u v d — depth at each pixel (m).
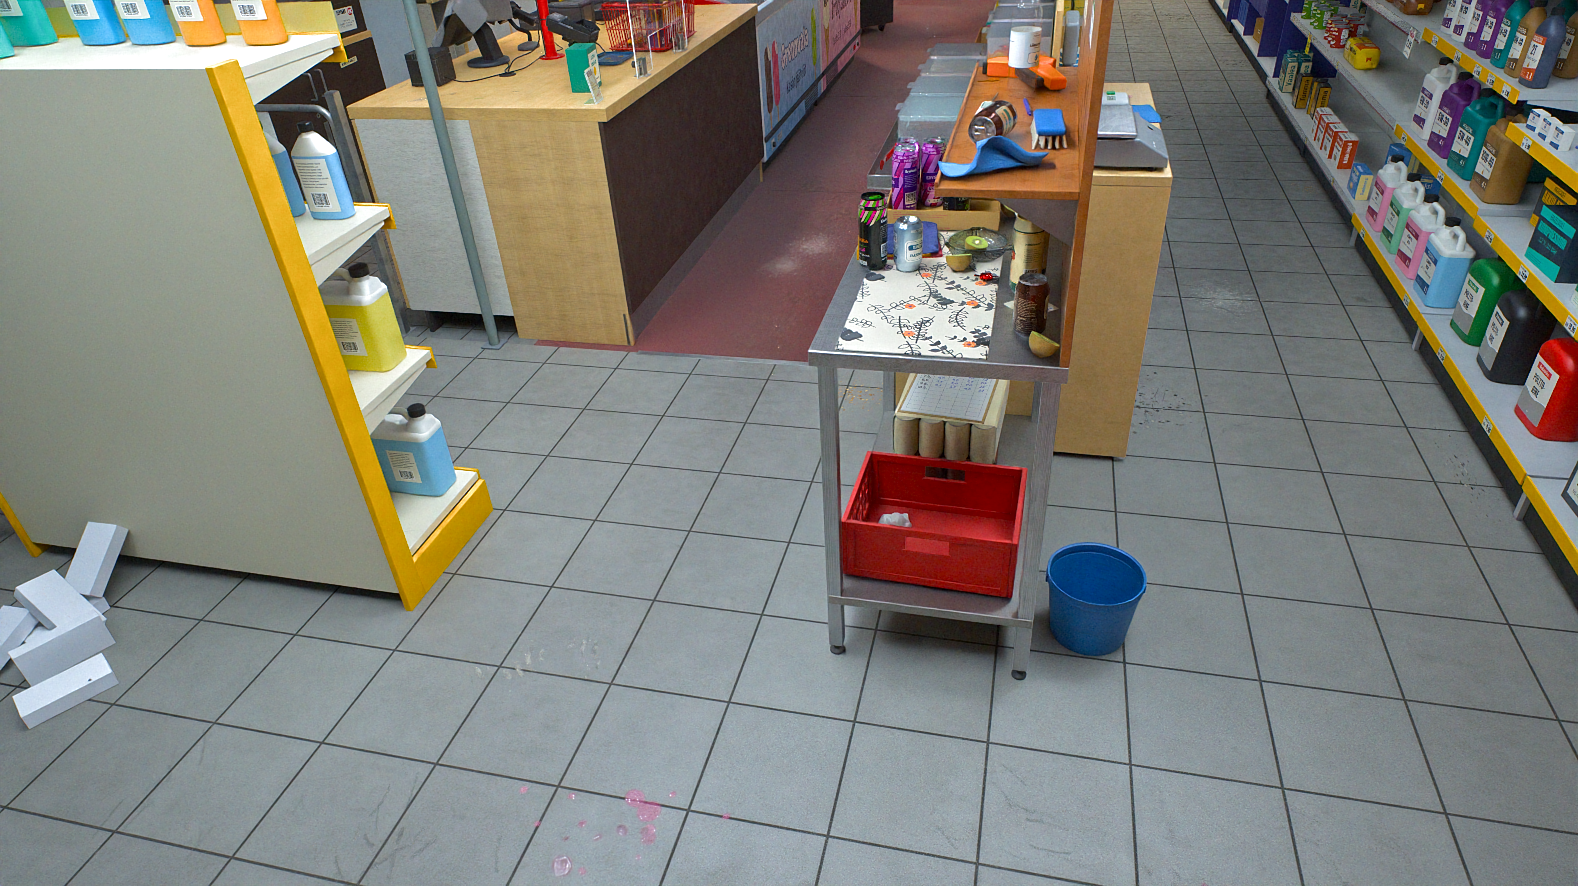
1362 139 5.013
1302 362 3.432
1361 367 3.381
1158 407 3.239
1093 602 2.461
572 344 3.871
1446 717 2.123
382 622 2.571
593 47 3.501
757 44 5.065
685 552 2.743
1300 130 5.232
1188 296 3.920
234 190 1.985
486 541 2.837
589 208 3.540
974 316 1.989
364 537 2.494
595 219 3.559
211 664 2.475
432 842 2.004
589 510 2.936
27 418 2.558
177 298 2.190
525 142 3.456
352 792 2.120
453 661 2.436
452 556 2.766
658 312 4.075
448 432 3.361
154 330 2.264
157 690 2.410
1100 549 2.388
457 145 3.528
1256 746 2.088
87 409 2.479
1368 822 1.922
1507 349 2.924
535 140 3.442
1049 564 2.335
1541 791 1.958
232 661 2.480
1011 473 2.376
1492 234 3.049
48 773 2.211
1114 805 1.987
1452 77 3.649
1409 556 2.561
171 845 2.033
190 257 2.114
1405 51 3.951
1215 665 2.284
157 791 2.152
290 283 2.070
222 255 2.089
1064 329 1.755
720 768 2.118
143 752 2.247
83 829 2.079
